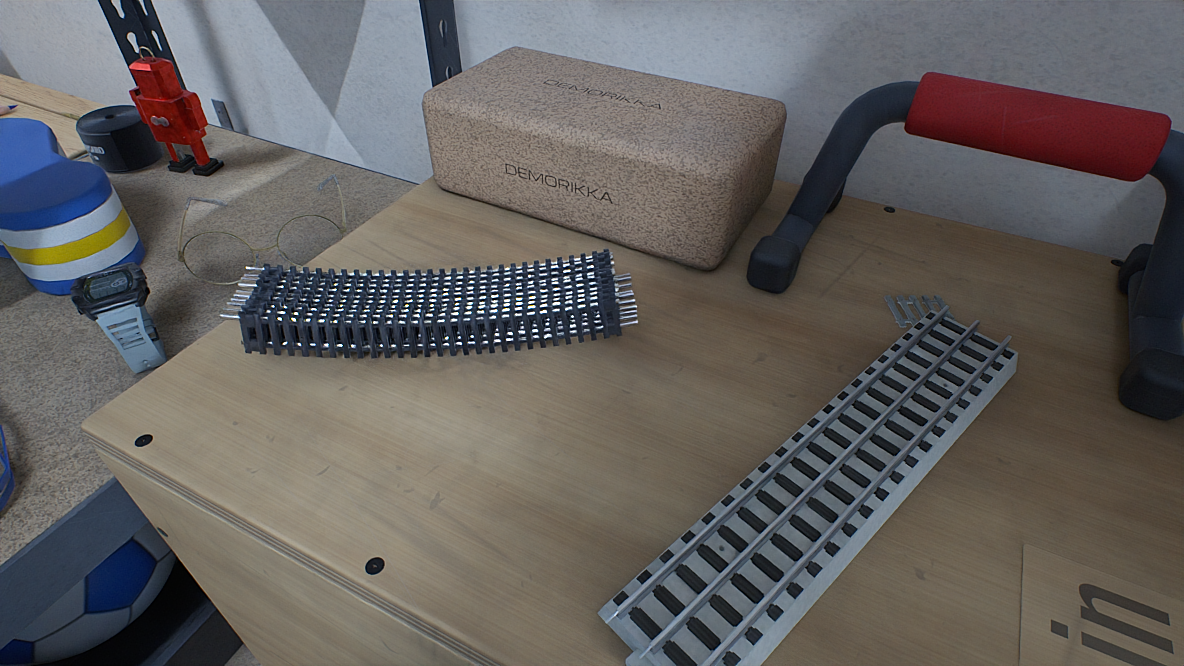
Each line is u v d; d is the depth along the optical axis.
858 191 0.545
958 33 0.450
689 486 0.304
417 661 0.298
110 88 0.958
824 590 0.265
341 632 0.332
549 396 0.345
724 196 0.385
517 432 0.327
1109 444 0.323
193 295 0.566
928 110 0.351
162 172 0.725
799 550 0.265
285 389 0.348
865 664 0.246
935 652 0.249
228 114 0.868
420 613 0.260
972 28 0.444
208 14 0.773
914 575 0.272
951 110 0.346
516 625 0.256
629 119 0.420
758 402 0.343
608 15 0.554
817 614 0.260
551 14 0.577
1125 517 0.293
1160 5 0.395
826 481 0.288
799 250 0.402
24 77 1.050
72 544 0.411
